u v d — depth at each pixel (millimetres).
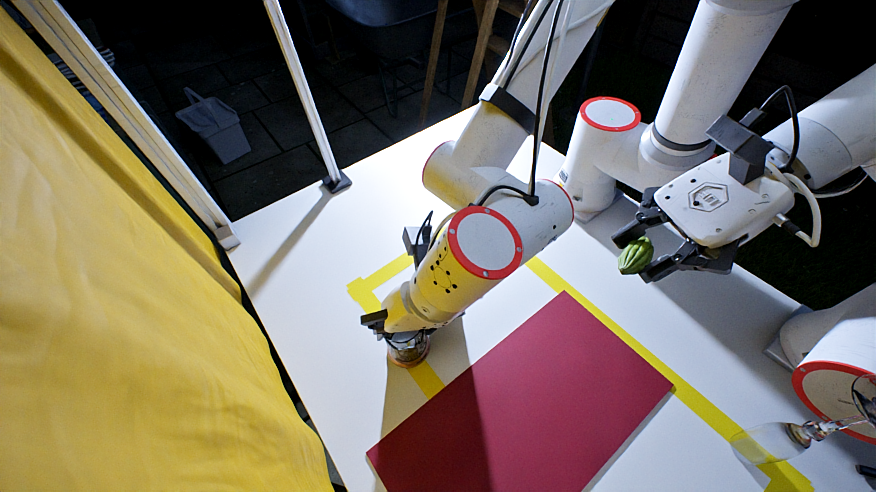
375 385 639
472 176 442
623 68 2755
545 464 558
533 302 729
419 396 625
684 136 576
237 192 2100
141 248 395
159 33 3444
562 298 730
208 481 254
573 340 676
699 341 671
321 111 2583
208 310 481
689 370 640
